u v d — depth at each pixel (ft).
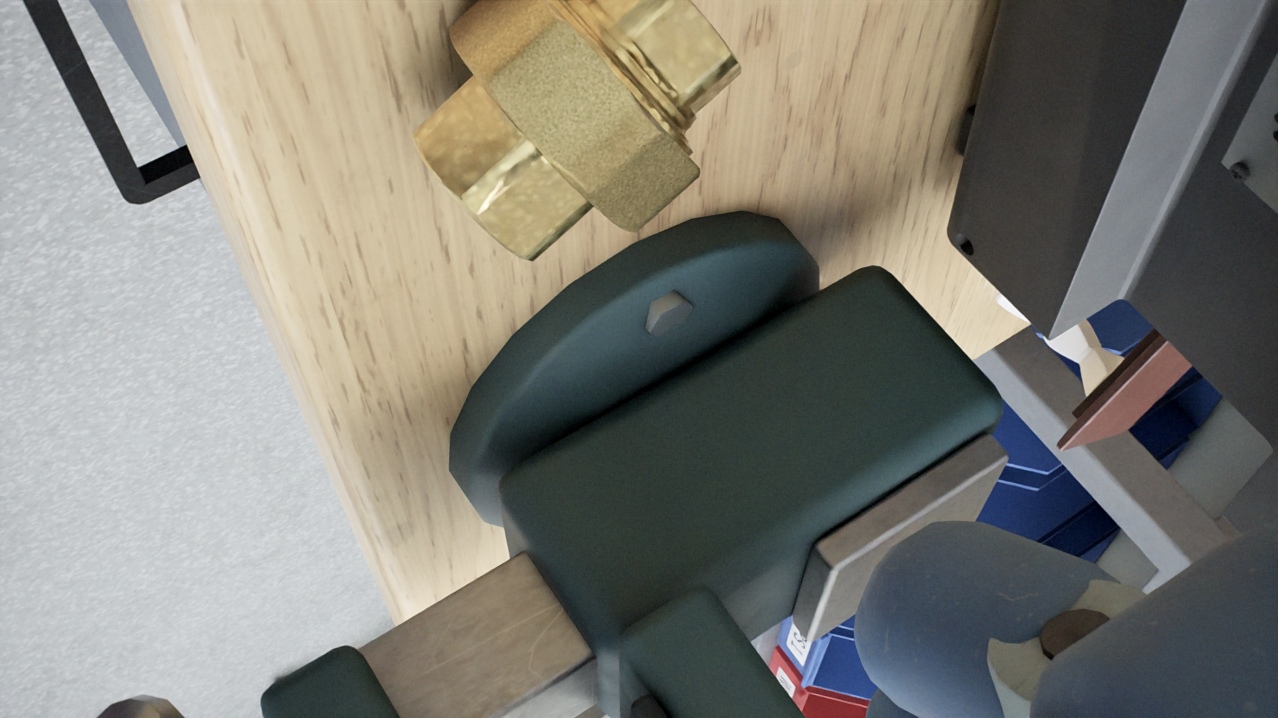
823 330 1.192
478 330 1.090
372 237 0.920
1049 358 2.075
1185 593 0.188
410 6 0.778
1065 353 1.741
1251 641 0.174
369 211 0.897
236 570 7.302
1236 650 0.173
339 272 0.928
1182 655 0.175
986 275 1.347
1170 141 1.087
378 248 0.933
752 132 1.104
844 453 1.128
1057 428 2.030
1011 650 0.283
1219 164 1.116
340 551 7.841
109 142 1.264
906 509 1.123
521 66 0.729
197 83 0.733
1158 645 0.178
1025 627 0.284
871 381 1.164
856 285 1.218
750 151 1.125
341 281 0.937
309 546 7.577
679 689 0.953
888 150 1.270
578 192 0.777
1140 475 1.970
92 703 7.484
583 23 0.741
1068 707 0.186
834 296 1.212
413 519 1.278
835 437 1.136
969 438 1.159
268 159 0.805
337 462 1.142
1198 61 0.990
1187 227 1.200
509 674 1.076
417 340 1.049
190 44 0.708
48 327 5.068
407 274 0.976
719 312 1.169
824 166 1.220
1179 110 1.045
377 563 1.345
